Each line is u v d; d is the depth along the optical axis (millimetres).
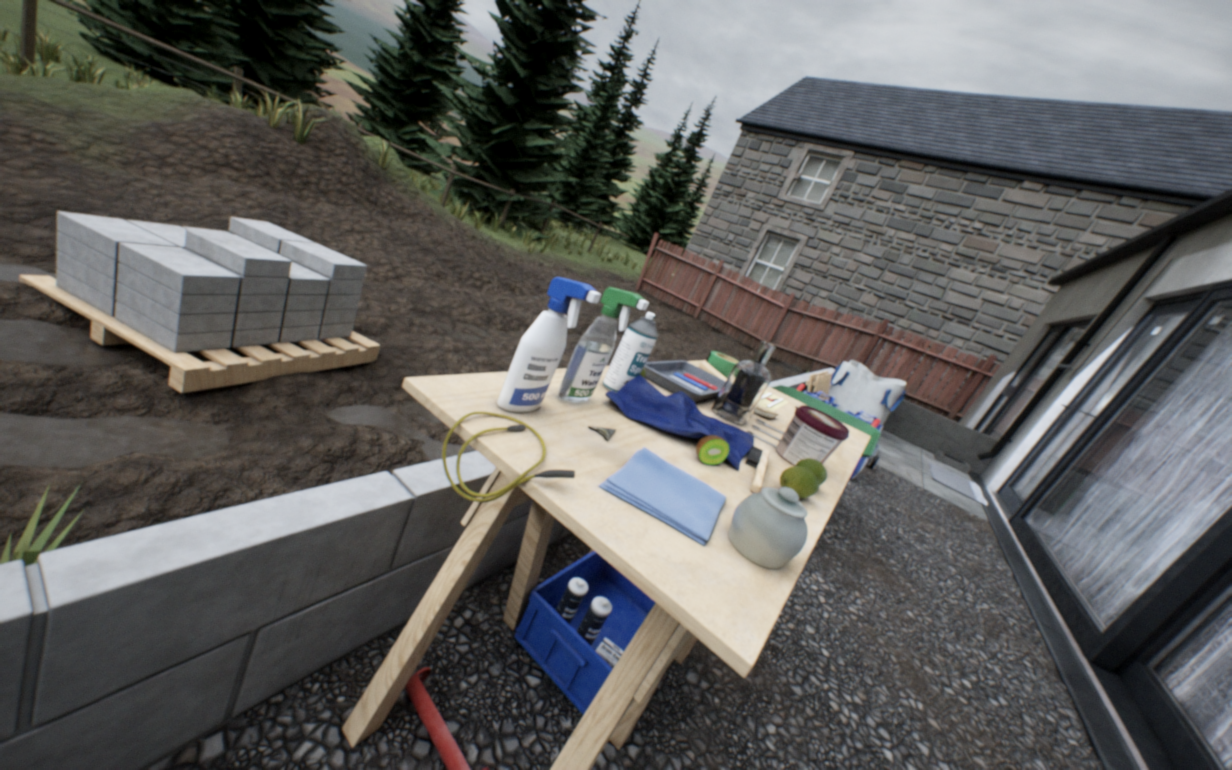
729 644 417
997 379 7287
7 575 558
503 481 846
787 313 9856
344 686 948
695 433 820
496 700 1024
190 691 746
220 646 747
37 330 2083
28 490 1442
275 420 2143
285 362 2331
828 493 857
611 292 793
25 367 1842
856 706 1376
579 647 1046
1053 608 2499
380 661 1013
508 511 859
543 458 596
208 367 2019
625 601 1419
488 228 12571
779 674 1380
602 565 1454
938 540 2834
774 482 816
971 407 7823
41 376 1825
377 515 858
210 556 654
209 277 2022
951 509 3524
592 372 814
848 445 1245
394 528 912
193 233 2220
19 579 558
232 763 793
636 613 1388
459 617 1180
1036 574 2869
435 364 3113
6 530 1350
